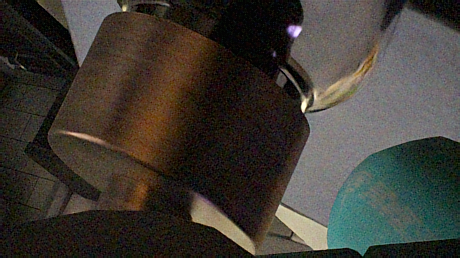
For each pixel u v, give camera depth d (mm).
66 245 91
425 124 474
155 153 231
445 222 165
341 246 178
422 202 169
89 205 3797
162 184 237
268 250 1481
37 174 4035
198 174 232
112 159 239
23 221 3963
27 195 4015
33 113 4213
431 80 434
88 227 94
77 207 3828
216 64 236
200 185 232
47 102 4193
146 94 234
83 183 3481
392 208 171
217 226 247
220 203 234
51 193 3817
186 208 246
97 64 244
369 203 174
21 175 4087
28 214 3964
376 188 175
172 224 93
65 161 264
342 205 180
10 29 3753
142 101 234
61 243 92
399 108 473
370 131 511
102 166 250
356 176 181
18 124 4237
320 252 94
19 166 4118
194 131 233
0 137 4267
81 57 618
